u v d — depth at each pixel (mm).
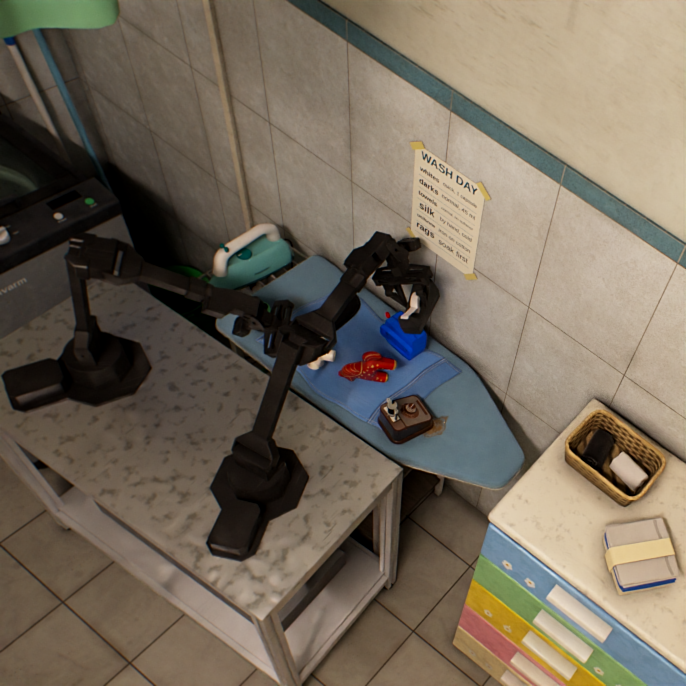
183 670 2283
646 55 1259
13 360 1814
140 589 2381
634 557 1635
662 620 1623
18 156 2116
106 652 2260
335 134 1872
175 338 1954
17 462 2058
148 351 1915
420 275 1809
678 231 1454
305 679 2255
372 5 1541
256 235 2086
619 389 1861
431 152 1709
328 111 1830
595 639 1748
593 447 1761
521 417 2216
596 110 1386
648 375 1763
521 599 1859
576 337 1829
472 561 2700
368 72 1662
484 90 1512
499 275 1850
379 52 1603
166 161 2492
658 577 1625
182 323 1984
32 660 2202
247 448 1686
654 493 1799
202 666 2302
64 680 2194
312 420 1918
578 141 1456
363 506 1822
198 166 2386
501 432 2058
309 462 1852
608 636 1694
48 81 2400
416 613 2548
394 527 2181
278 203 2245
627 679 1790
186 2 1883
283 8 1690
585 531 1698
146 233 2983
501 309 1934
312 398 1980
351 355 2077
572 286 1720
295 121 1934
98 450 1742
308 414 1925
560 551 1655
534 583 1747
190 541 1678
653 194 1433
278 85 1880
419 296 1858
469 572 2674
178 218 2720
